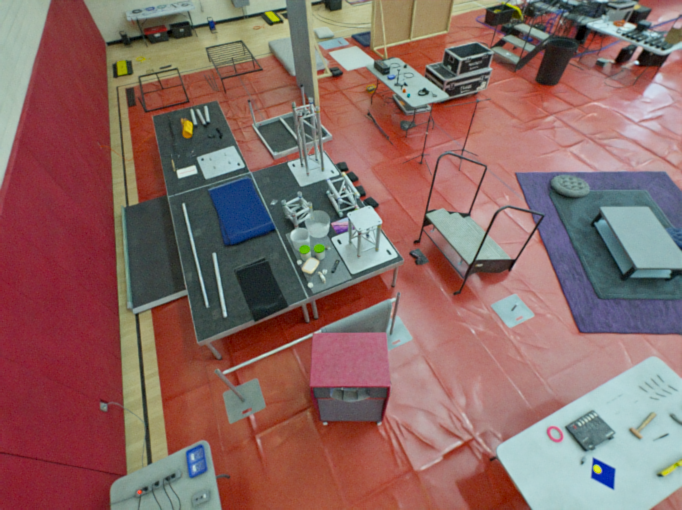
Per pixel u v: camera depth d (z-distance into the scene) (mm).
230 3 10492
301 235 4234
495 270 4437
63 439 2614
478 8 10705
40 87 4521
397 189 5696
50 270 3247
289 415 3599
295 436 3474
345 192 4748
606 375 3722
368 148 6429
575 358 3849
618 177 5640
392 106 7319
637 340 3948
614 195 5368
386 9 8584
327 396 2857
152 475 2682
